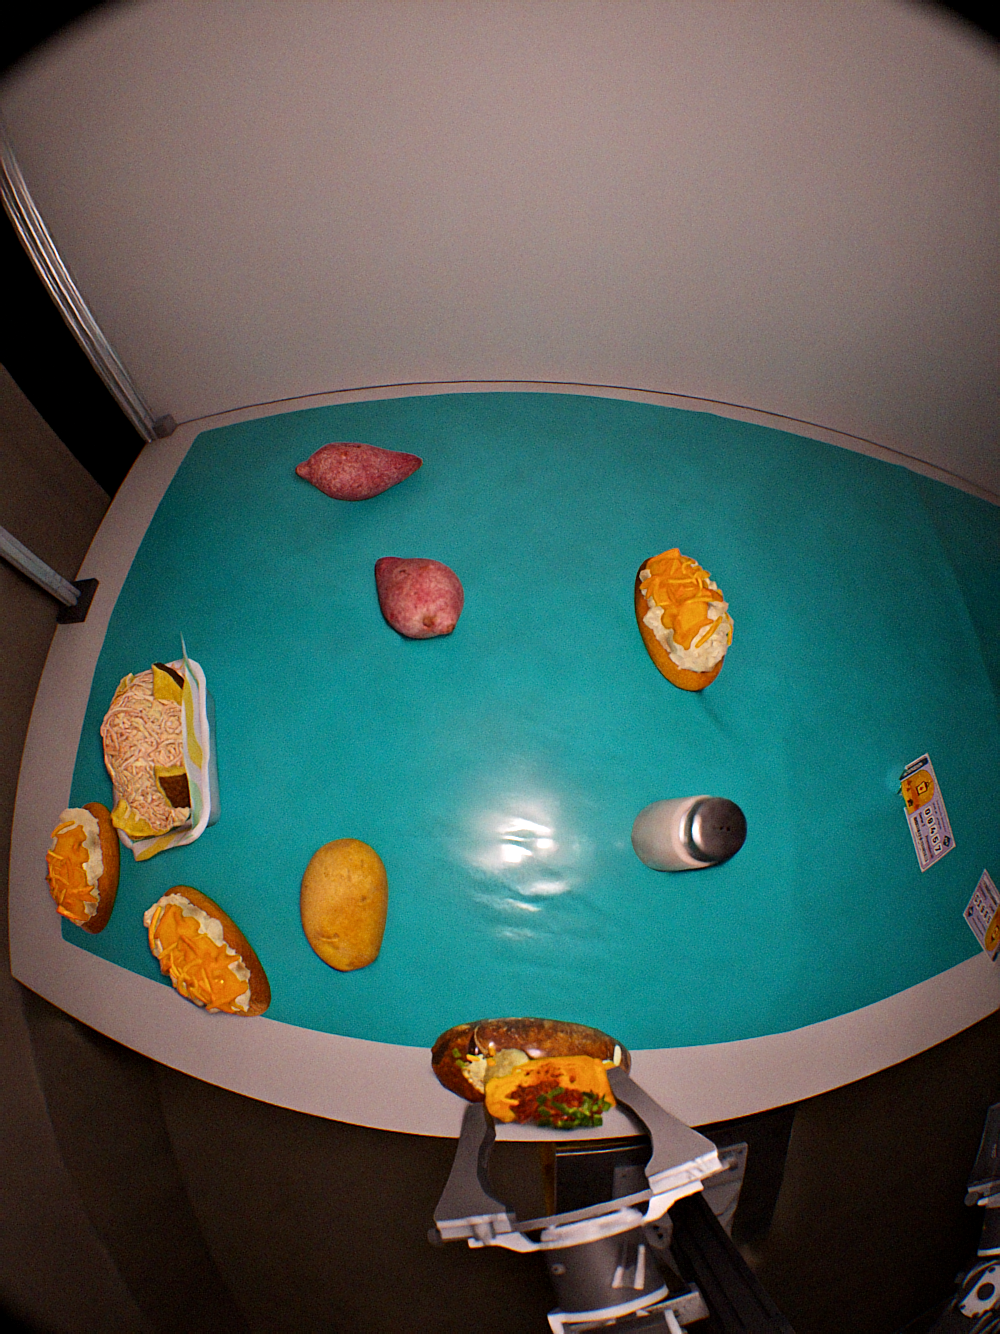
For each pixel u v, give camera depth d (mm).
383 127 195
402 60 121
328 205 274
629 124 195
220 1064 268
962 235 172
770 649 402
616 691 385
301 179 235
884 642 411
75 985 272
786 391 493
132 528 458
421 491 460
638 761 369
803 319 380
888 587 437
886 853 338
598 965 315
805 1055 279
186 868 328
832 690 391
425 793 358
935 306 284
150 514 465
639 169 245
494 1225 139
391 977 308
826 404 495
